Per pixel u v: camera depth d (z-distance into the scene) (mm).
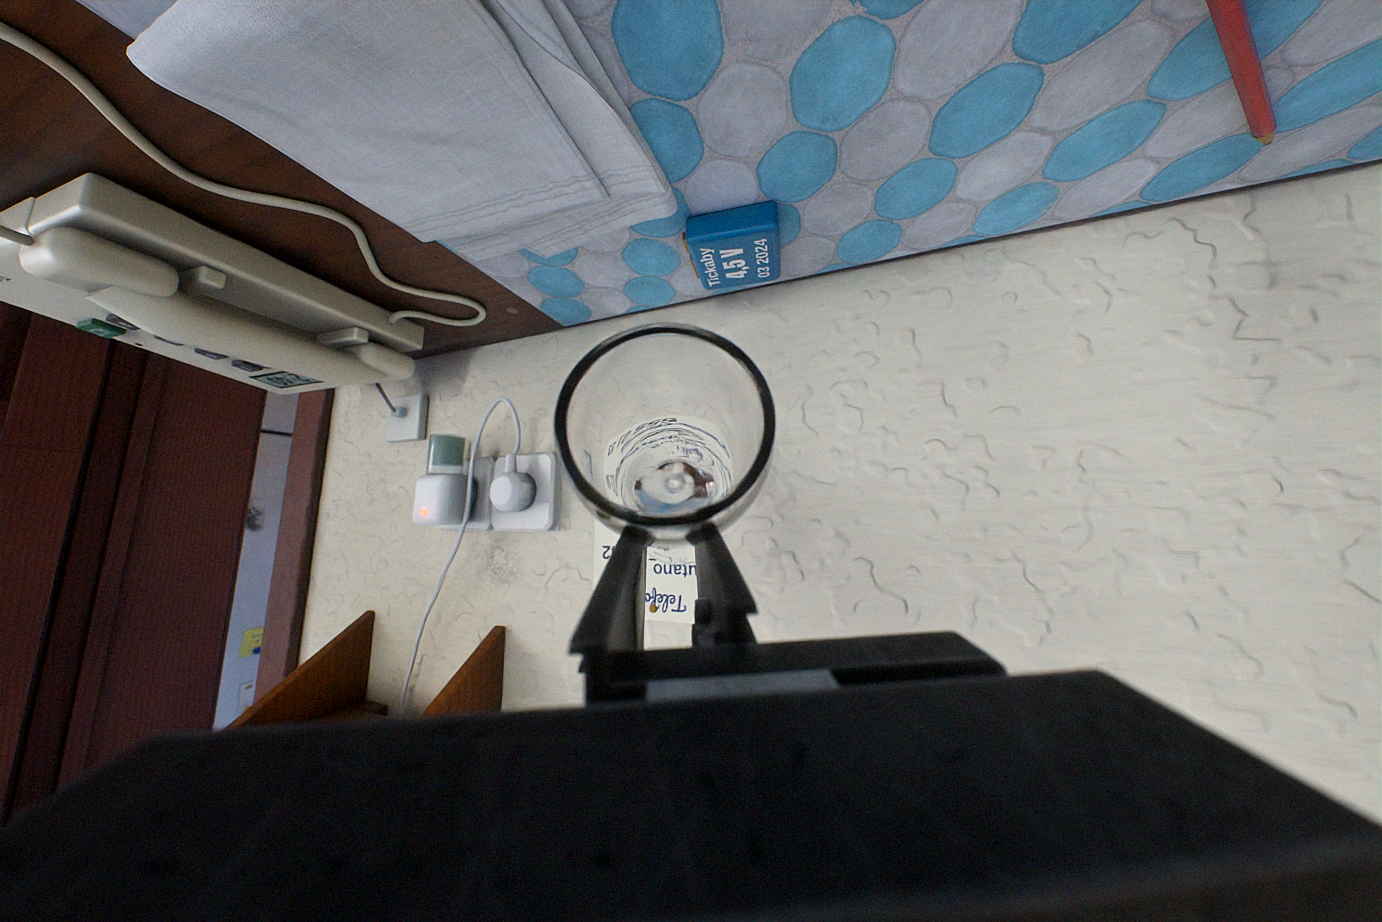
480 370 456
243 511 1051
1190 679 222
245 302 297
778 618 304
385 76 161
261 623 1306
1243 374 233
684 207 248
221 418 1019
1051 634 246
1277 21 154
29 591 728
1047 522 255
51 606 778
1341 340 221
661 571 341
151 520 901
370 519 485
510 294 347
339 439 531
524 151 198
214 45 145
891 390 300
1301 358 225
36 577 736
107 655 832
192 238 242
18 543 722
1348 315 221
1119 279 260
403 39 147
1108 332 258
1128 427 248
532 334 428
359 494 500
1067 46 162
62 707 778
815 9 149
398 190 223
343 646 426
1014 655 251
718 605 62
